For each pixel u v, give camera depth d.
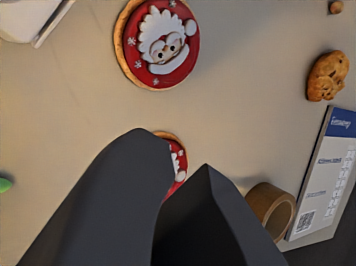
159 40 0.276
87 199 0.058
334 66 0.462
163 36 0.280
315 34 0.469
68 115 0.261
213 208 0.092
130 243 0.057
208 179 0.106
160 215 0.127
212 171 0.113
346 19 0.516
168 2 0.276
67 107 0.258
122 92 0.287
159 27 0.273
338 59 0.467
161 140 0.107
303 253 2.843
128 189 0.068
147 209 0.067
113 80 0.278
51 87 0.245
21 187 0.255
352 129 0.658
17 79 0.228
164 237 0.108
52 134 0.257
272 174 0.520
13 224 0.260
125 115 0.297
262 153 0.479
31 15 0.180
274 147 0.496
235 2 0.343
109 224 0.057
